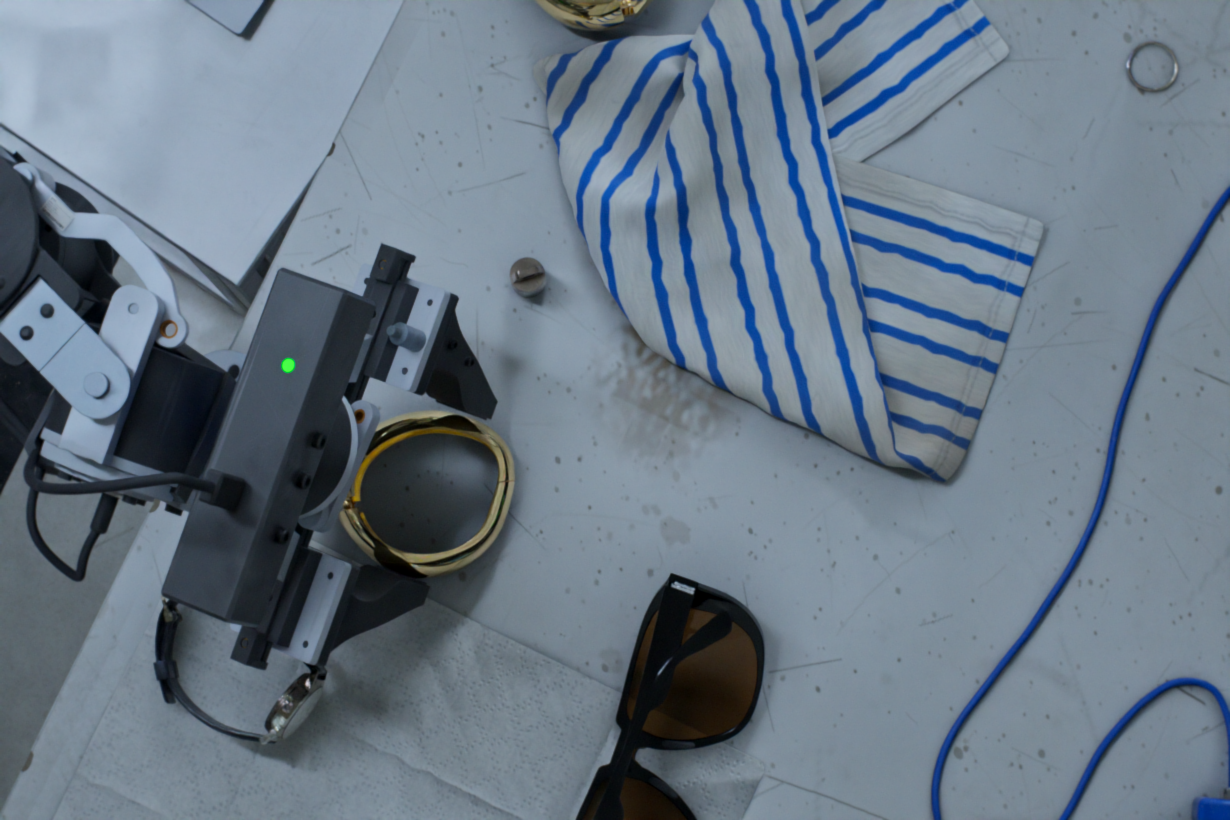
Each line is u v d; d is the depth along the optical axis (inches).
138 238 46.87
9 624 87.71
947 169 55.05
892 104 55.03
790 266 54.51
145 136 69.90
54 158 69.87
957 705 54.25
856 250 54.86
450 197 55.04
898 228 54.91
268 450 45.23
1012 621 54.37
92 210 49.87
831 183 54.69
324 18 70.11
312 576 51.41
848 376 54.03
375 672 54.29
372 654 54.33
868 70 55.03
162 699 54.27
